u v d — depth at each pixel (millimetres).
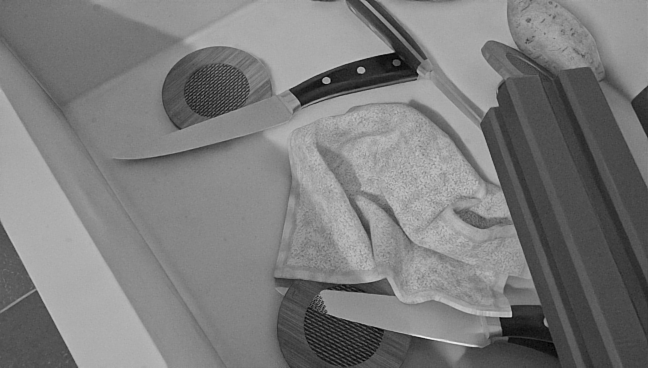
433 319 362
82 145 425
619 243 144
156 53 475
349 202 403
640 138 445
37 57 398
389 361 355
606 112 156
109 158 436
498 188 406
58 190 217
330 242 385
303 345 364
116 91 465
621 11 414
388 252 358
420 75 472
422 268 378
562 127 160
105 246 225
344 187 421
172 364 196
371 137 419
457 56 481
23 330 1040
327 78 448
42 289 200
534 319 346
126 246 285
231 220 413
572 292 141
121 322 195
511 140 172
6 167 222
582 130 155
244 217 414
